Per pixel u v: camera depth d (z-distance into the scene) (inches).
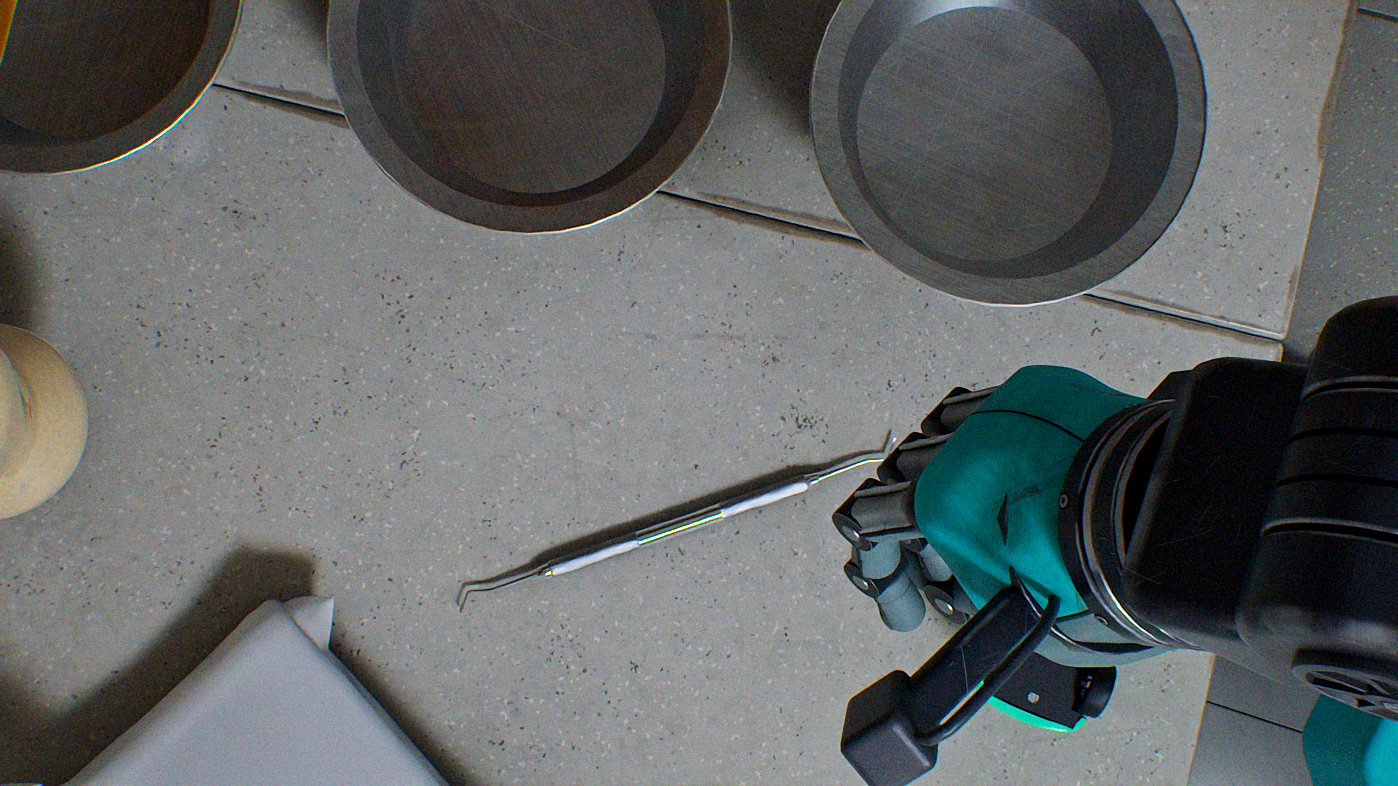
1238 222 32.43
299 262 31.77
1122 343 32.24
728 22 30.07
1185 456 18.99
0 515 28.89
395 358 31.75
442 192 29.83
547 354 31.85
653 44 32.11
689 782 31.57
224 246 31.73
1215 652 19.06
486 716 31.50
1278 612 16.44
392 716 31.44
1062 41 32.39
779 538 31.84
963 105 32.27
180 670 31.34
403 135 30.60
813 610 31.80
